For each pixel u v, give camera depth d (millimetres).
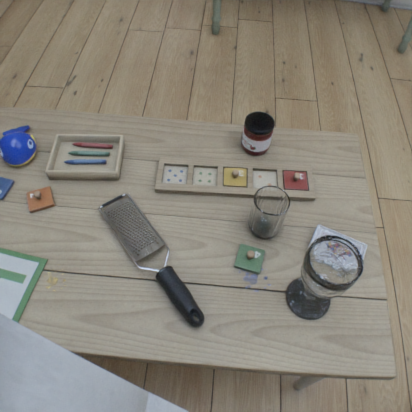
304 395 1051
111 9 2096
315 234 742
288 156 877
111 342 638
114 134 898
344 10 2175
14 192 799
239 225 771
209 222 773
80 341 637
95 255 725
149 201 797
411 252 1310
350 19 2122
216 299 684
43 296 678
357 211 798
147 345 637
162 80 1769
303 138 909
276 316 671
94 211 779
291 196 799
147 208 787
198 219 776
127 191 809
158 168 830
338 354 637
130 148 876
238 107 1684
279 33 2009
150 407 343
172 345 638
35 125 907
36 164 842
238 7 2140
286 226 773
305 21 2085
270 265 724
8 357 163
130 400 298
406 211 1405
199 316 647
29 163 843
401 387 1062
